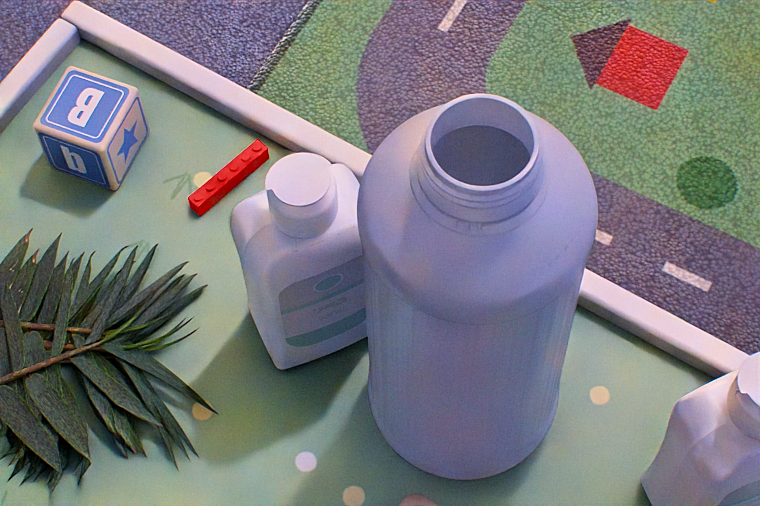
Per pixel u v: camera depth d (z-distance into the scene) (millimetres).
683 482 591
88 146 702
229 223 725
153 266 715
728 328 1178
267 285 605
